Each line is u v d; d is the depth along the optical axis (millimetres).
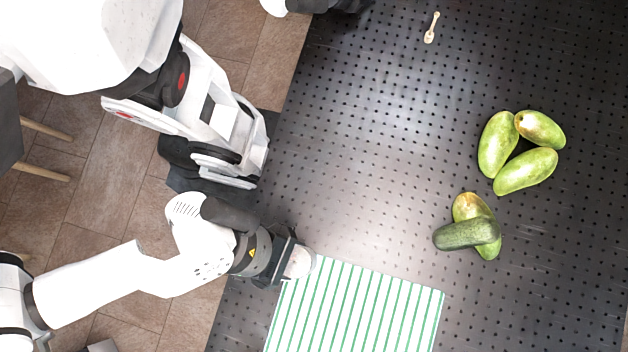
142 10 388
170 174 1509
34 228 1699
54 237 1681
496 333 793
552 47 908
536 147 863
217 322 851
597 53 895
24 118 1522
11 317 434
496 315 800
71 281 481
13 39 283
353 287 838
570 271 803
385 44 950
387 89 926
